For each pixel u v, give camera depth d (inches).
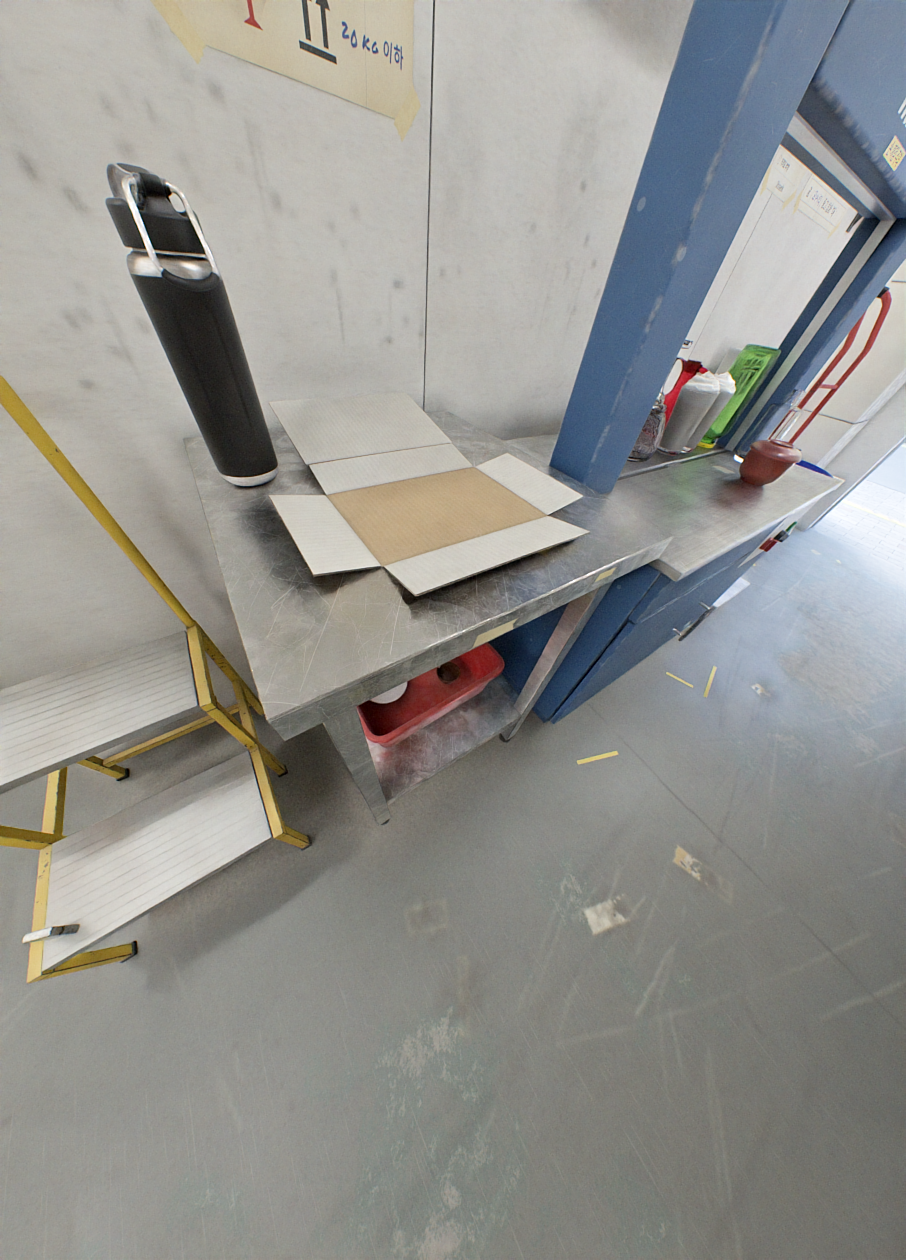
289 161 15.72
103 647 27.04
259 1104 21.71
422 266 21.53
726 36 10.98
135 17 11.54
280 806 34.30
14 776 18.40
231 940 27.10
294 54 13.77
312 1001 25.22
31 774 18.71
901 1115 23.47
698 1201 20.52
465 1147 21.30
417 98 16.44
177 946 26.52
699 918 30.84
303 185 16.48
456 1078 23.27
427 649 10.90
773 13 10.10
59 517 20.05
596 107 20.52
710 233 14.42
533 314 27.91
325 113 15.30
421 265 21.46
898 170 18.33
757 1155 21.89
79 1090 21.31
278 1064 22.96
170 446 20.79
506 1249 18.94
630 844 34.74
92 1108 20.89
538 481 19.31
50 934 18.85
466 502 17.58
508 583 13.40
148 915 27.59
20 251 13.47
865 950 30.03
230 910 28.38
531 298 26.87
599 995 26.81
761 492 29.69
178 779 35.04
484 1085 23.16
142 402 18.72
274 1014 24.57
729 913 31.27
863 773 42.50
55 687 22.27
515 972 27.38
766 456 28.48
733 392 30.82
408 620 11.53
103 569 23.29
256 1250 18.23
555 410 36.94
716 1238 19.66
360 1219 19.21
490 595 12.81
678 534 22.51
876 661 57.57
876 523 101.17
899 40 12.84
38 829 30.79
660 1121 22.63
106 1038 22.92
